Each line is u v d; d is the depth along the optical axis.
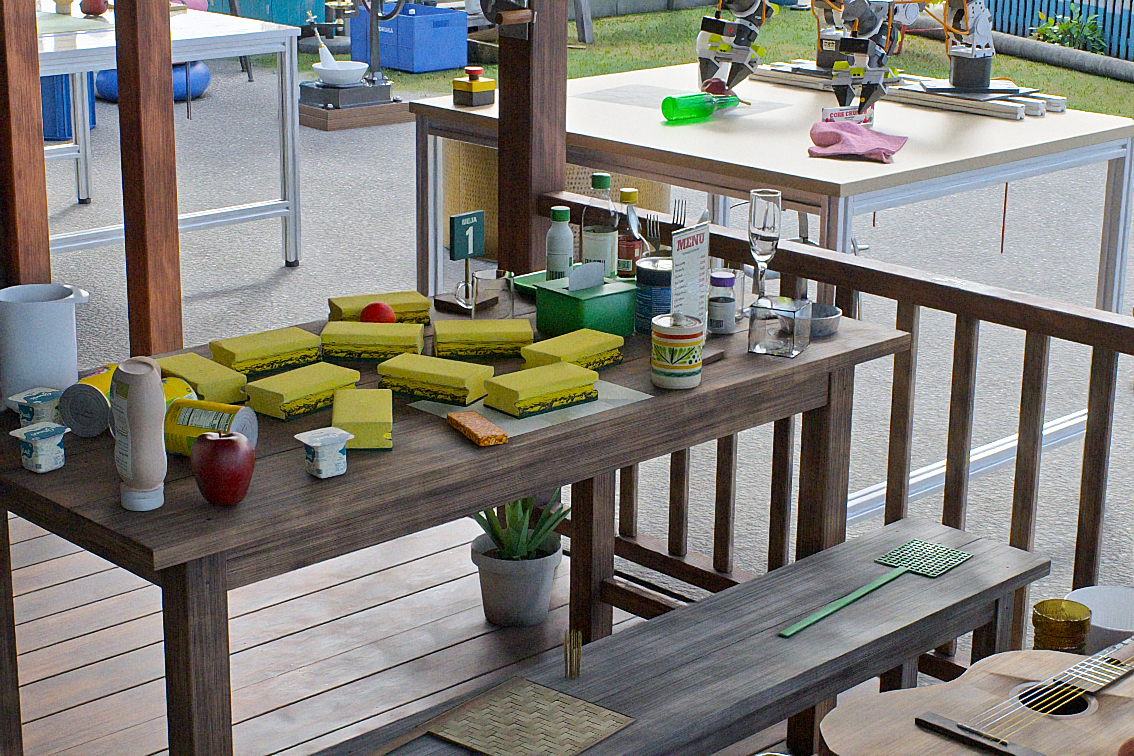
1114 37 12.003
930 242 7.427
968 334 3.519
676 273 3.201
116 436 2.592
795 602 3.127
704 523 4.696
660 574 4.402
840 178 3.963
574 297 3.328
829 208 3.966
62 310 2.934
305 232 7.448
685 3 14.091
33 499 2.668
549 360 3.151
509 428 2.936
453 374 3.038
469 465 2.809
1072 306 3.387
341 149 8.989
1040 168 4.388
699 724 2.748
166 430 2.768
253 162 8.683
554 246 3.608
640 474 5.008
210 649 2.634
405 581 4.349
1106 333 3.301
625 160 4.320
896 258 7.185
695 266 3.242
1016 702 2.611
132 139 5.183
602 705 2.781
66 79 9.051
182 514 2.592
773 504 3.914
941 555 3.312
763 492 4.898
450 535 4.606
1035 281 6.897
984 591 3.185
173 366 3.060
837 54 5.013
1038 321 3.389
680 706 2.781
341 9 9.492
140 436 2.556
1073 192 8.310
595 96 4.859
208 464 2.583
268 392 2.956
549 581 4.129
